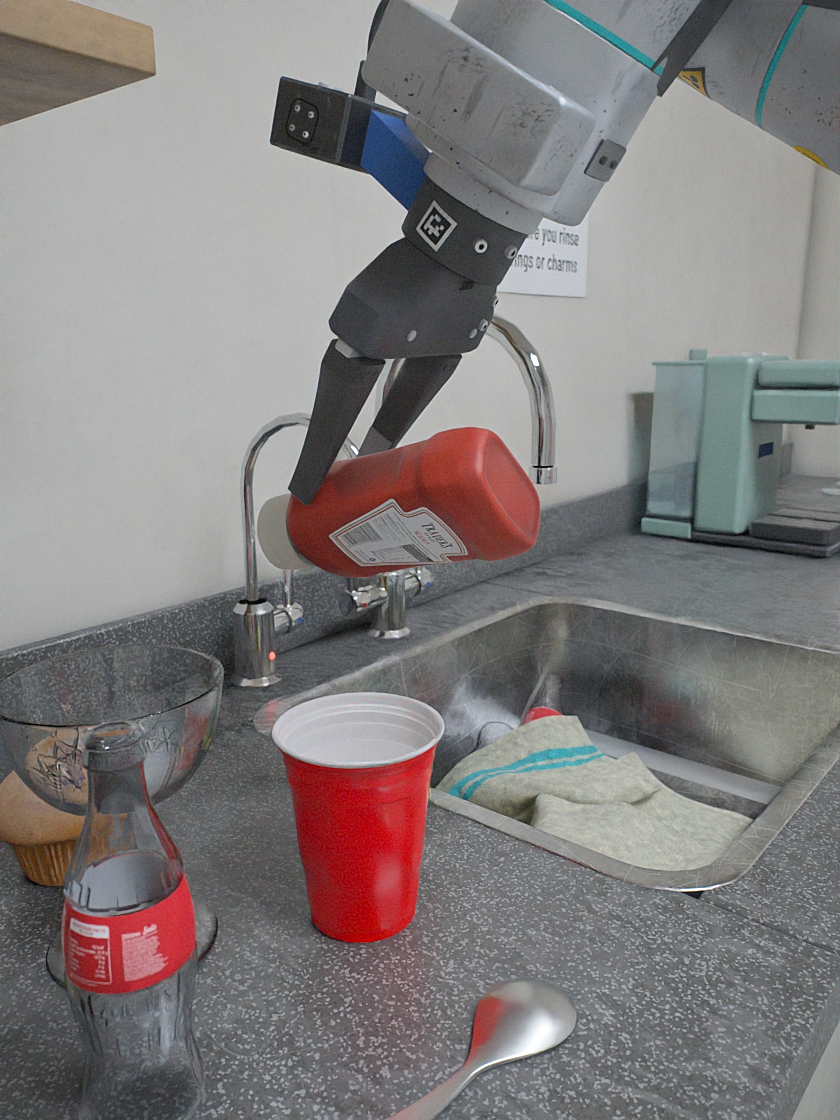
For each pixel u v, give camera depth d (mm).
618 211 1403
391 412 527
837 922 504
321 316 949
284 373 920
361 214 972
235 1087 395
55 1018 437
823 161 426
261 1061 409
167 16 763
